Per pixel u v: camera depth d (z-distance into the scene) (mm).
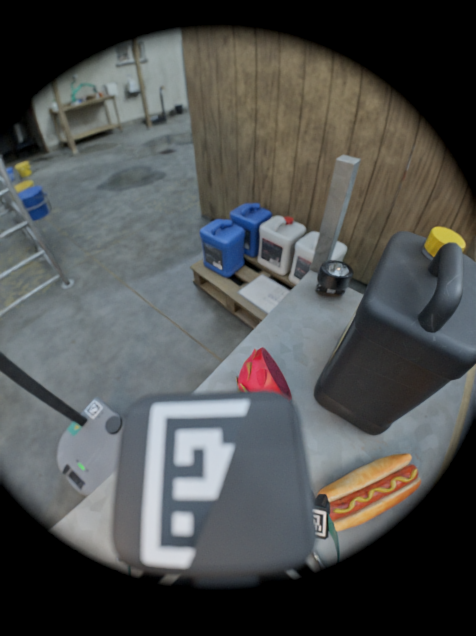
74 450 889
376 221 1291
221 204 2067
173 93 6635
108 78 5164
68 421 1122
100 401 1028
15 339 1482
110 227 2350
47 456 1009
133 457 63
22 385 663
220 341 1387
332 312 519
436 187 981
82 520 295
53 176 3764
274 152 1473
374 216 1283
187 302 1607
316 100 1121
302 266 1334
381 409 302
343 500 268
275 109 1294
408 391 253
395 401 276
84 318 1569
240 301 1388
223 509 55
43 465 981
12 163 5215
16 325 1564
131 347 1397
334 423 370
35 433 1081
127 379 1263
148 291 1701
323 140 1228
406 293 232
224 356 1321
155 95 6293
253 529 52
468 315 207
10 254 2193
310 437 360
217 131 1648
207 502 56
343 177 431
